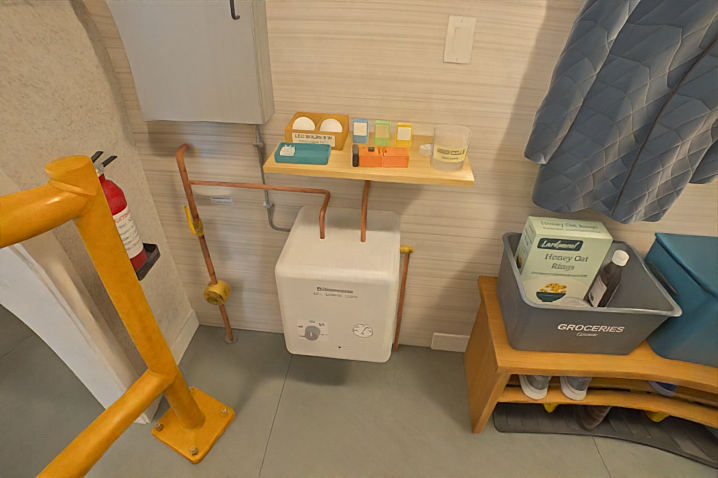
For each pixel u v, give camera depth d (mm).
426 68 974
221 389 1459
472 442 1320
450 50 936
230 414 1347
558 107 895
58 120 878
